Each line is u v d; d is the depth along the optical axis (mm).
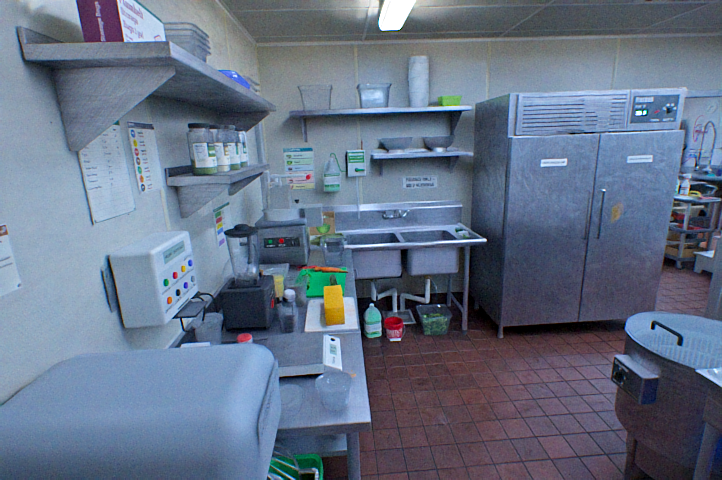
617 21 2988
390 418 2372
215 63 2138
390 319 3422
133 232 1214
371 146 3506
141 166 1272
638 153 2830
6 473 552
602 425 2250
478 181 3436
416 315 3761
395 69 3353
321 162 3513
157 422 585
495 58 3385
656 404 1615
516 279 3023
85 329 969
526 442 2146
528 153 2776
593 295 3105
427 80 3176
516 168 2798
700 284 4255
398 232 3534
